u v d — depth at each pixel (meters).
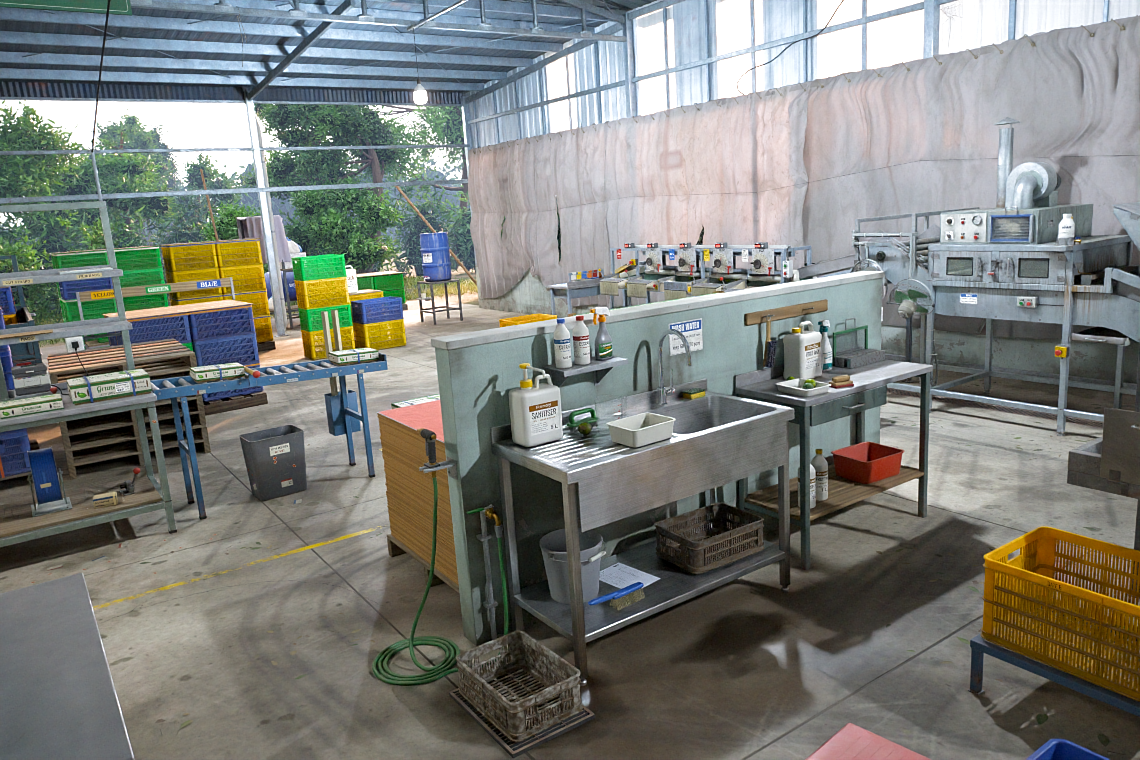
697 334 3.933
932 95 7.612
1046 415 6.237
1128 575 2.827
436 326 13.549
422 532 4.029
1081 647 2.770
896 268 6.589
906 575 3.829
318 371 5.503
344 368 5.603
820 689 2.999
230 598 4.059
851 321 4.594
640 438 3.155
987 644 2.854
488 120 14.546
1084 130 6.566
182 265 11.467
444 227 26.780
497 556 3.449
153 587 4.244
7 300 9.150
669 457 3.193
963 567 3.871
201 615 3.899
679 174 10.473
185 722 3.052
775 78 9.272
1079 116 6.558
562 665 2.989
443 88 14.027
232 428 7.526
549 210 13.138
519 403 3.224
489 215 14.708
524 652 3.218
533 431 3.244
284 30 10.137
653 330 3.776
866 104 8.229
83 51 10.300
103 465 6.585
